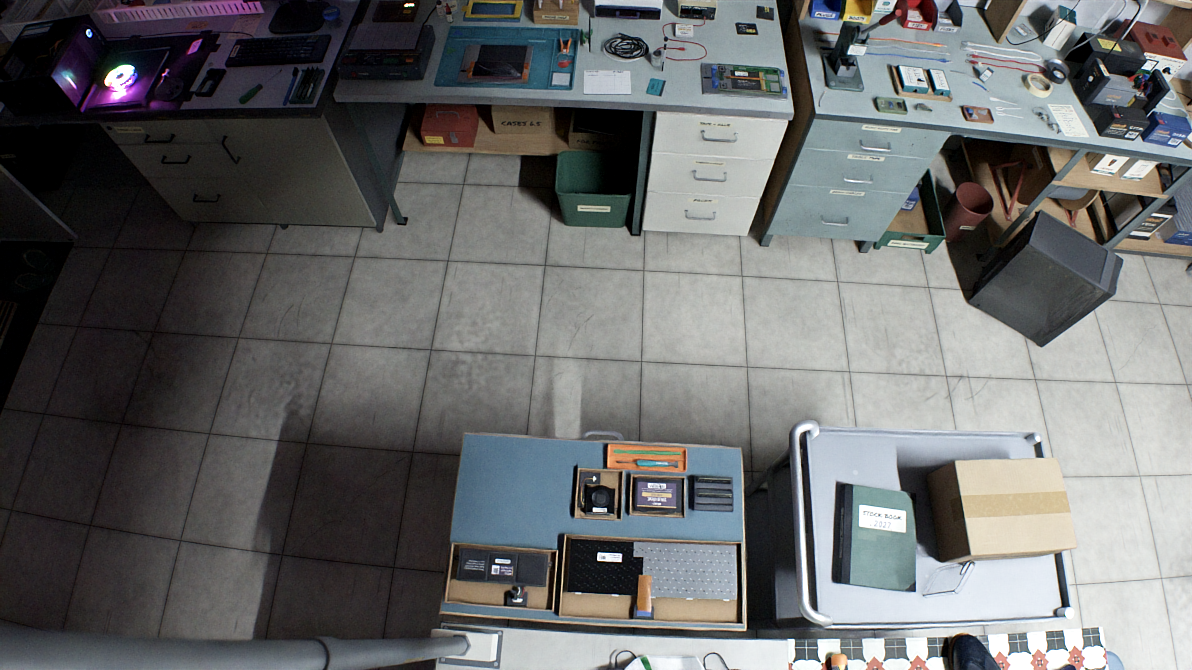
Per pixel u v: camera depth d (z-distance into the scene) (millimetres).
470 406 2258
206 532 2028
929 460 1379
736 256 2562
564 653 1232
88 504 2050
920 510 1327
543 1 2060
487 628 1252
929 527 1310
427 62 1967
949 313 2454
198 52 2033
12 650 204
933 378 2324
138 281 2483
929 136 1933
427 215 2640
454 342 2373
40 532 1992
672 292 2482
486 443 1382
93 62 1970
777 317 2437
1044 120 1901
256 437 2189
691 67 1989
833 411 2262
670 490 1321
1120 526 2051
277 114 1914
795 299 2474
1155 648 1846
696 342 2384
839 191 2215
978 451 1388
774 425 2237
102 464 2121
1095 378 2325
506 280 2499
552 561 1266
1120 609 1916
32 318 2391
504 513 1313
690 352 2365
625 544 1269
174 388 2267
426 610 1940
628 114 2678
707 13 2070
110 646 264
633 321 2422
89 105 1925
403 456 2170
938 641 1235
